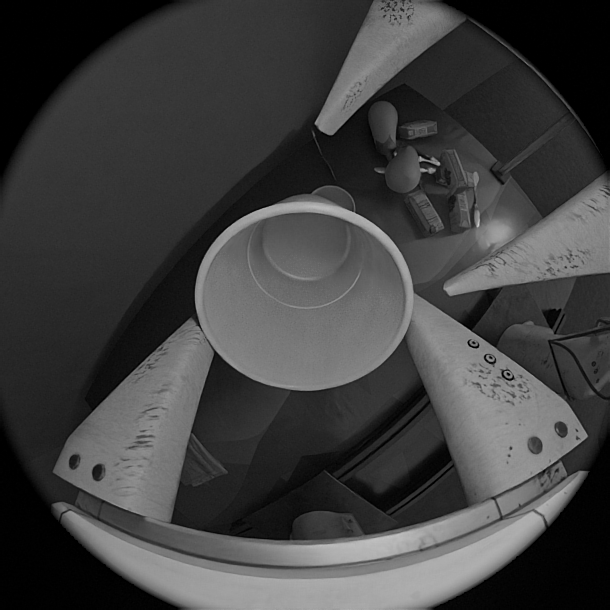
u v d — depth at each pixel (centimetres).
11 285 18.2
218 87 26.6
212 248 6.4
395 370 47.0
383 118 42.3
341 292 14.3
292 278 17.3
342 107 7.5
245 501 47.6
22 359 25.9
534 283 45.3
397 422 42.6
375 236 6.2
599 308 107.2
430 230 43.8
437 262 47.2
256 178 57.8
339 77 6.6
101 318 45.7
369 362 9.0
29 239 18.2
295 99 40.9
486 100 119.3
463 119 120.1
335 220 15.1
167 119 25.4
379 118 42.6
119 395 5.2
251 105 35.0
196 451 47.1
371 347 9.4
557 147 113.7
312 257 16.5
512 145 117.2
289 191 49.5
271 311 13.1
